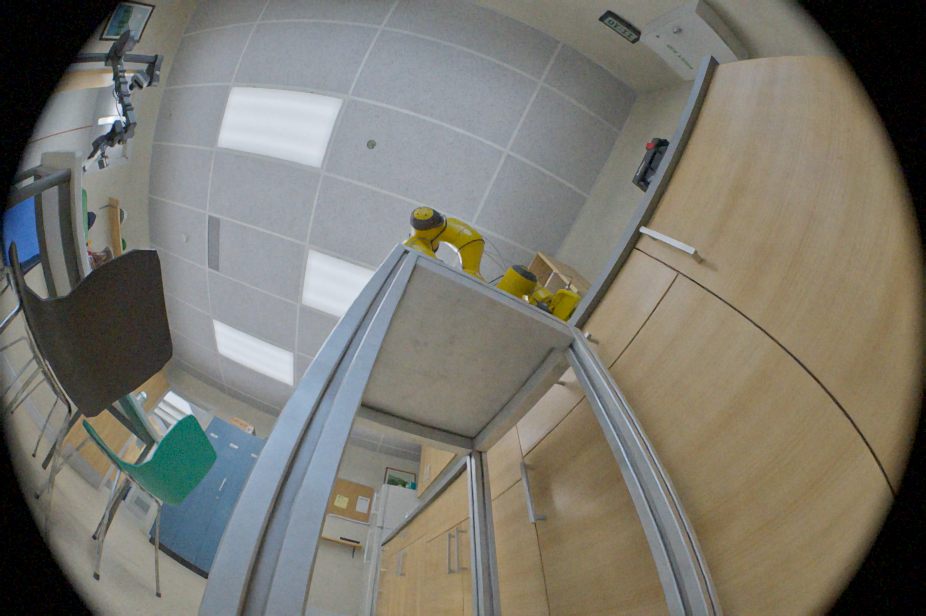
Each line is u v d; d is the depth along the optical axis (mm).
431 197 1794
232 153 1436
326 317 2298
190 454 654
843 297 82
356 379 161
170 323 2278
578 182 1721
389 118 1474
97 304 213
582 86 1319
